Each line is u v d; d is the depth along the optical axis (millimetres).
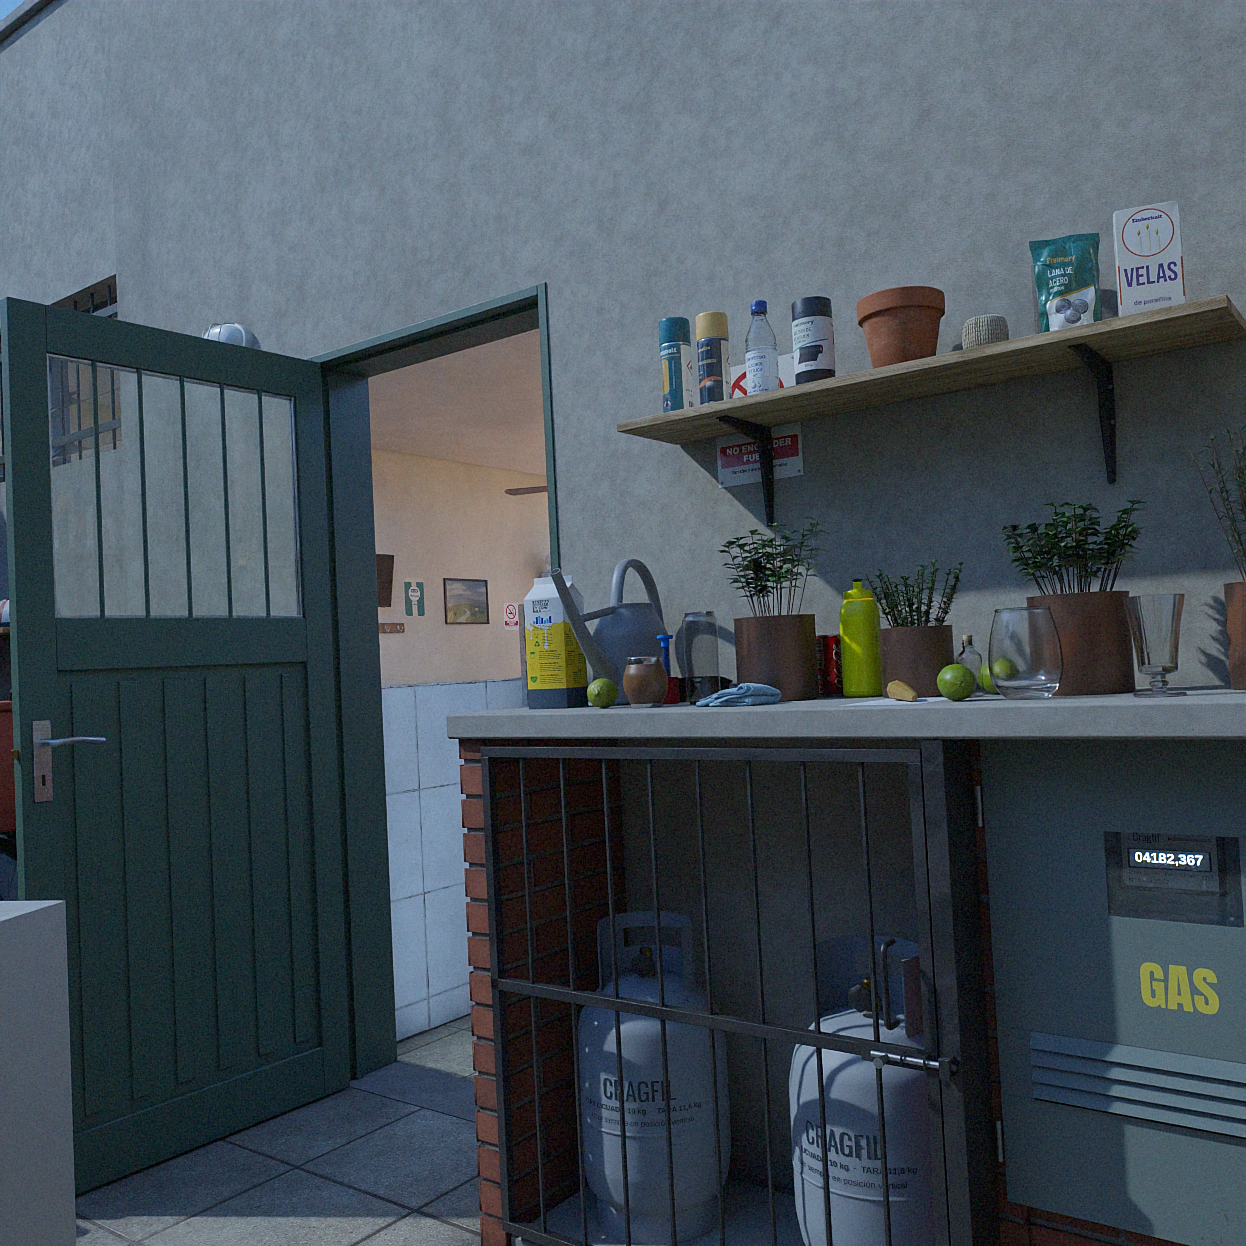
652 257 2494
